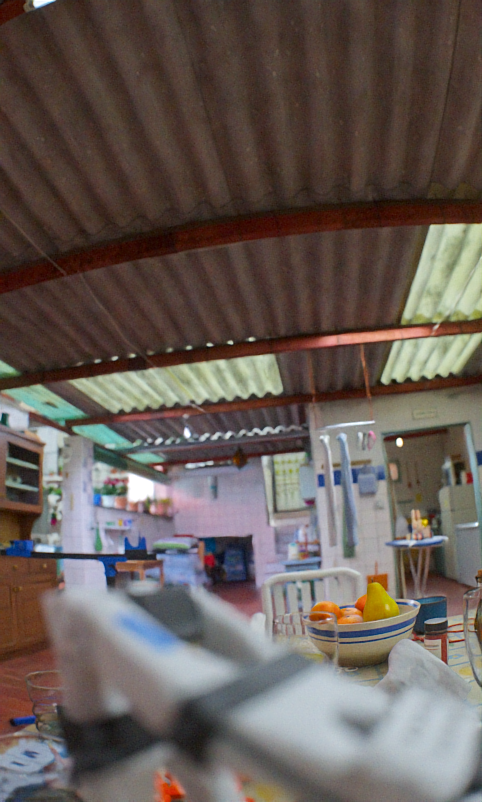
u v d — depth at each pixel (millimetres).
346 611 812
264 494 8450
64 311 3036
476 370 4741
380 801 69
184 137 1720
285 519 9345
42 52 1140
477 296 3062
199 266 2693
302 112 1613
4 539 3442
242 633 146
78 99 1420
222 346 3635
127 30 1133
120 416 5230
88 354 3757
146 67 1327
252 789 312
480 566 4406
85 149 1655
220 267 2716
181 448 6522
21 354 3553
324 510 4653
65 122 1475
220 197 2071
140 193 1974
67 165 1764
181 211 2146
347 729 109
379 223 2042
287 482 10446
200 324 3423
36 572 3249
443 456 7841
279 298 3054
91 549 5093
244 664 138
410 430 4782
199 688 96
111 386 4563
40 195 1876
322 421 4948
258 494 8467
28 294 2668
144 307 3007
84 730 109
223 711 89
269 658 126
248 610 5485
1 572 2790
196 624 153
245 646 141
